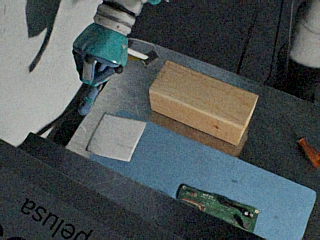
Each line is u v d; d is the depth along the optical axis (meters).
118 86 0.991
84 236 0.315
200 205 0.846
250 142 0.914
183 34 2.163
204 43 2.132
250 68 2.054
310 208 0.840
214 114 0.848
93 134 0.935
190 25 2.189
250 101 0.857
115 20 0.613
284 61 1.201
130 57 1.027
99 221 0.321
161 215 0.402
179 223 0.398
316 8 0.974
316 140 0.910
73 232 0.317
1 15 0.619
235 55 2.093
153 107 0.939
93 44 0.607
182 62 1.016
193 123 0.914
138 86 0.989
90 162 0.430
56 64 0.831
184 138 0.922
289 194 0.856
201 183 0.874
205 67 1.007
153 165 0.896
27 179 0.338
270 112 0.946
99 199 0.329
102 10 0.615
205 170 0.887
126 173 0.890
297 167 0.884
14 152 0.350
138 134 0.929
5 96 0.713
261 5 2.238
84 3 0.834
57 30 0.783
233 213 0.839
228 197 0.858
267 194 0.858
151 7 2.255
